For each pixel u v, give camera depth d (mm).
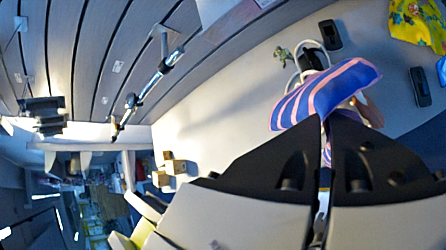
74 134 723
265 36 459
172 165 635
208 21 212
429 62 154
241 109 526
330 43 335
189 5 290
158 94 626
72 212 3283
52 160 648
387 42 241
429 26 113
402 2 144
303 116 97
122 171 1280
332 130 57
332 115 70
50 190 1582
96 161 1482
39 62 187
